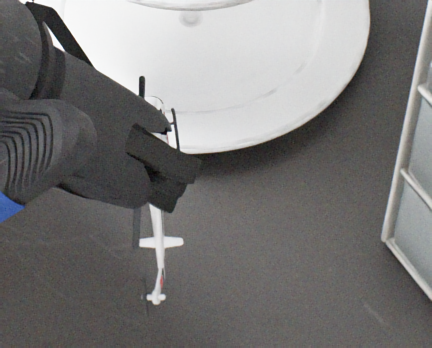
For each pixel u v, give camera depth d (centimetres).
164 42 94.9
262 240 84.0
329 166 87.8
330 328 79.5
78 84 54.8
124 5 97.4
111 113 56.5
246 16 96.4
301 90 89.7
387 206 85.5
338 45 92.4
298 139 89.5
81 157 50.0
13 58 51.9
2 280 82.6
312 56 92.1
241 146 86.5
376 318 79.8
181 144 86.6
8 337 79.8
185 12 95.1
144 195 59.8
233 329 79.6
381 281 81.6
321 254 83.1
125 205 60.4
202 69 92.8
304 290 81.3
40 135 49.5
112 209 86.0
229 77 91.8
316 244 83.6
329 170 87.6
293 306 80.6
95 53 93.3
